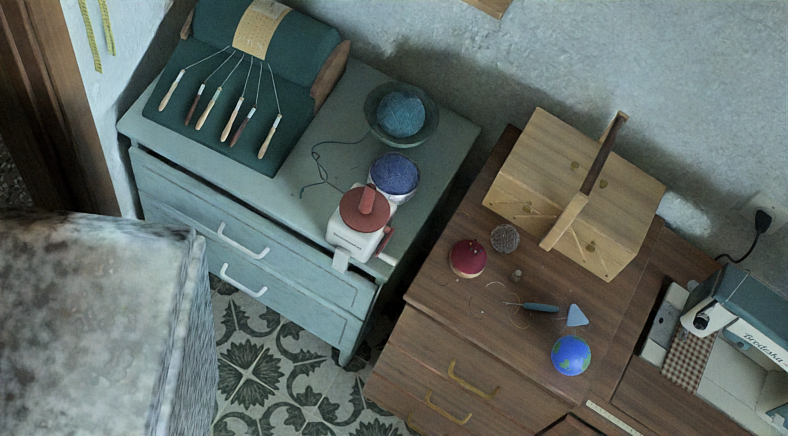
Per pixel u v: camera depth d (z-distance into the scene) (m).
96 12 1.359
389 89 1.563
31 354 1.197
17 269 1.235
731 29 1.041
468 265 1.408
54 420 1.170
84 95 1.475
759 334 1.223
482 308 1.426
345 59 1.577
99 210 1.835
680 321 1.439
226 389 2.191
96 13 1.361
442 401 1.758
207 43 1.547
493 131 1.622
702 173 1.339
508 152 1.516
